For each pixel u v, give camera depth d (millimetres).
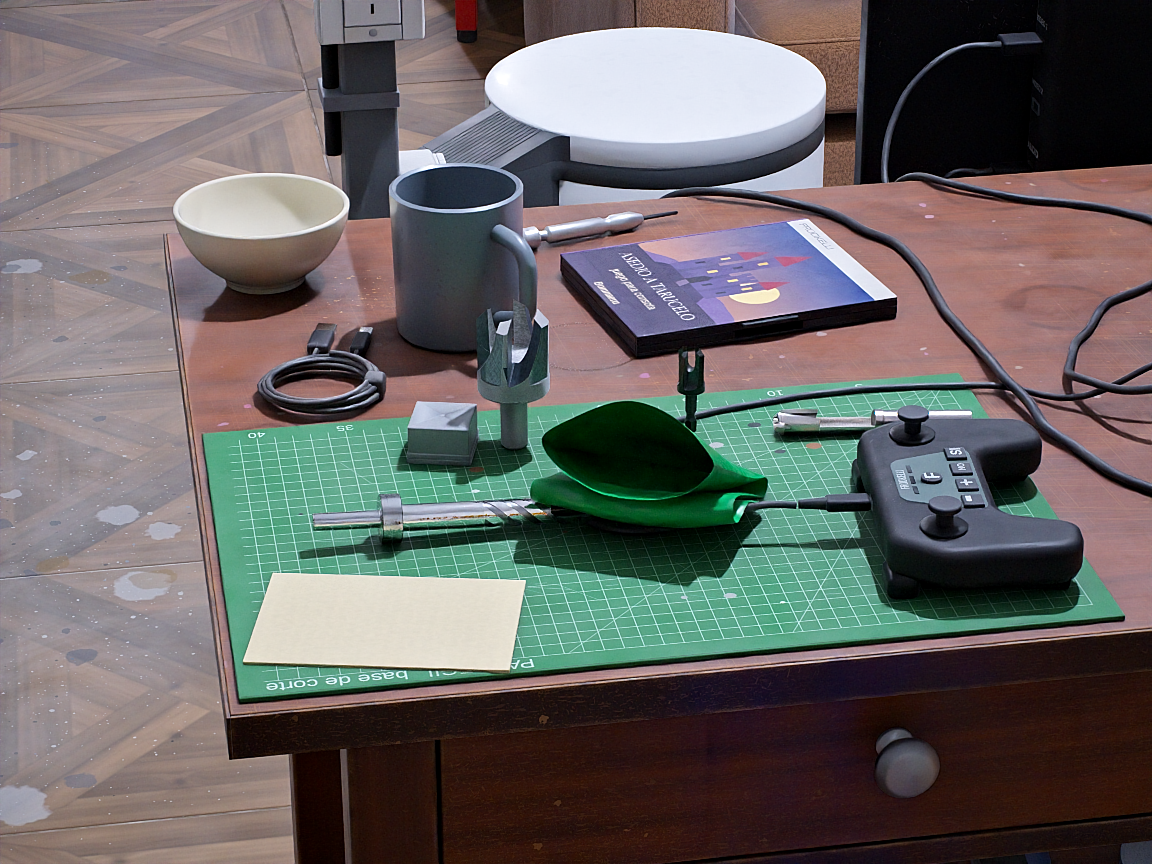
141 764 2750
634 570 1532
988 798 1576
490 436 1674
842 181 3415
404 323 1790
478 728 1439
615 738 1519
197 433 1687
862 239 1939
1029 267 1895
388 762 1497
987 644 1470
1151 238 1937
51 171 4114
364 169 2186
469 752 1508
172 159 4153
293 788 2062
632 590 1513
